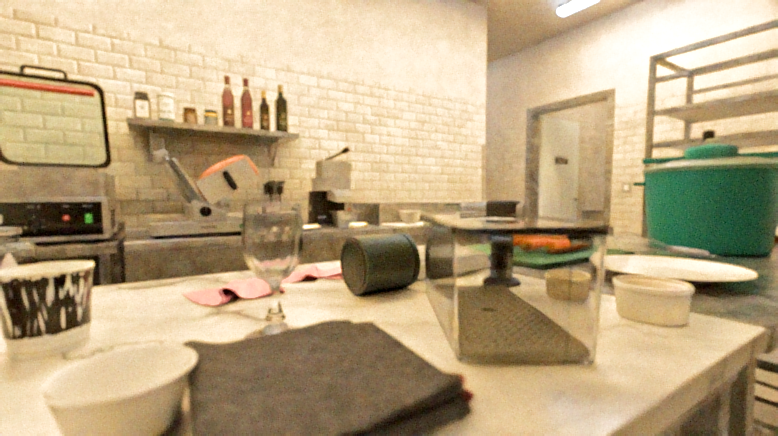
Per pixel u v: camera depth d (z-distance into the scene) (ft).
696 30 10.436
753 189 3.234
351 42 9.299
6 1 5.986
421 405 0.798
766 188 3.232
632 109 11.847
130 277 5.150
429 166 10.887
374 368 0.951
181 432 0.866
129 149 6.942
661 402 1.000
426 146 10.785
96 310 1.819
